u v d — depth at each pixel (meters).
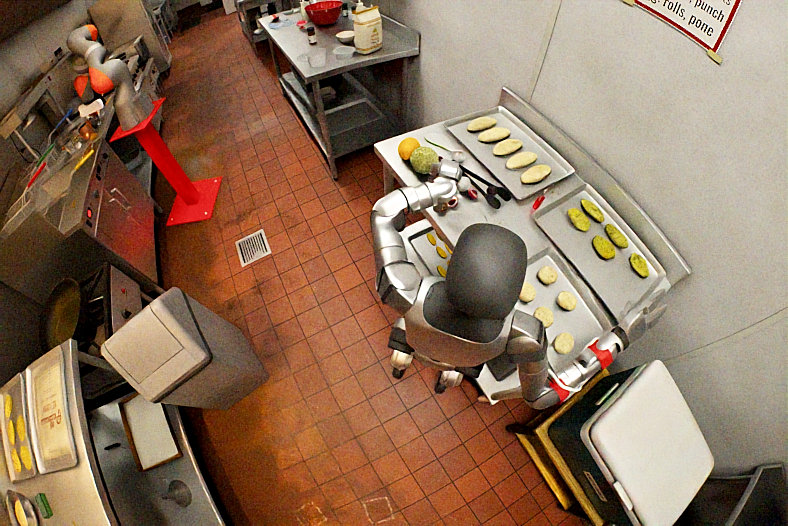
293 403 1.447
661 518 0.512
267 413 1.411
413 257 1.610
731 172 0.493
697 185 0.616
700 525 0.689
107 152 1.339
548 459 1.162
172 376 0.871
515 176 1.021
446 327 0.525
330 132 2.104
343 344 1.615
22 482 0.324
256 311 1.696
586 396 1.035
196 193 2.079
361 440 1.365
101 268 1.136
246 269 1.832
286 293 1.757
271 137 2.472
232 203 2.102
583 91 0.847
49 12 1.003
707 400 0.733
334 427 1.394
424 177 1.009
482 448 1.338
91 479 0.458
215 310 1.689
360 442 1.359
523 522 1.114
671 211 0.739
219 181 2.202
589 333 0.741
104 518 0.400
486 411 1.435
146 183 1.931
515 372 1.311
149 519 0.835
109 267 1.175
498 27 1.002
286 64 3.223
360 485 1.246
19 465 0.356
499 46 1.061
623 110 0.747
